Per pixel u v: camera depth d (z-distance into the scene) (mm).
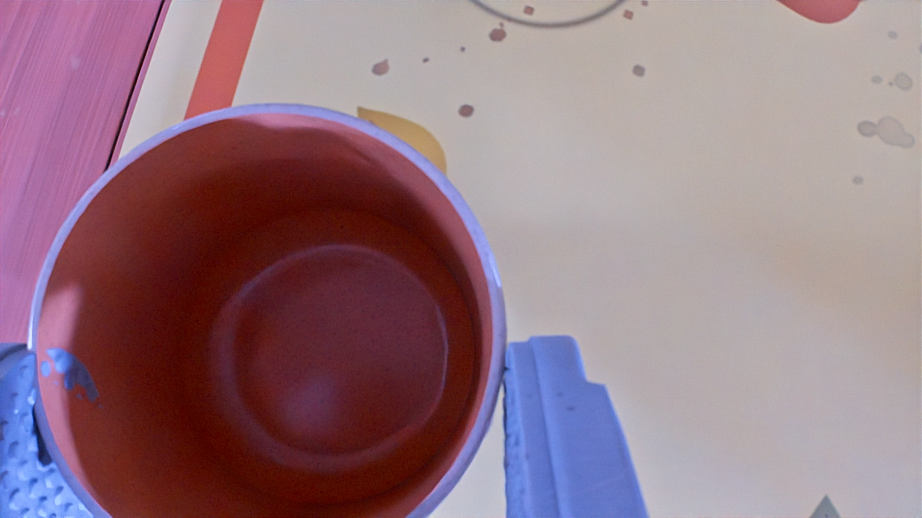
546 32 206
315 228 184
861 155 204
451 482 100
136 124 192
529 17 207
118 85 195
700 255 193
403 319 183
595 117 201
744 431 183
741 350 188
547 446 79
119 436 119
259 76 198
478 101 200
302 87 198
